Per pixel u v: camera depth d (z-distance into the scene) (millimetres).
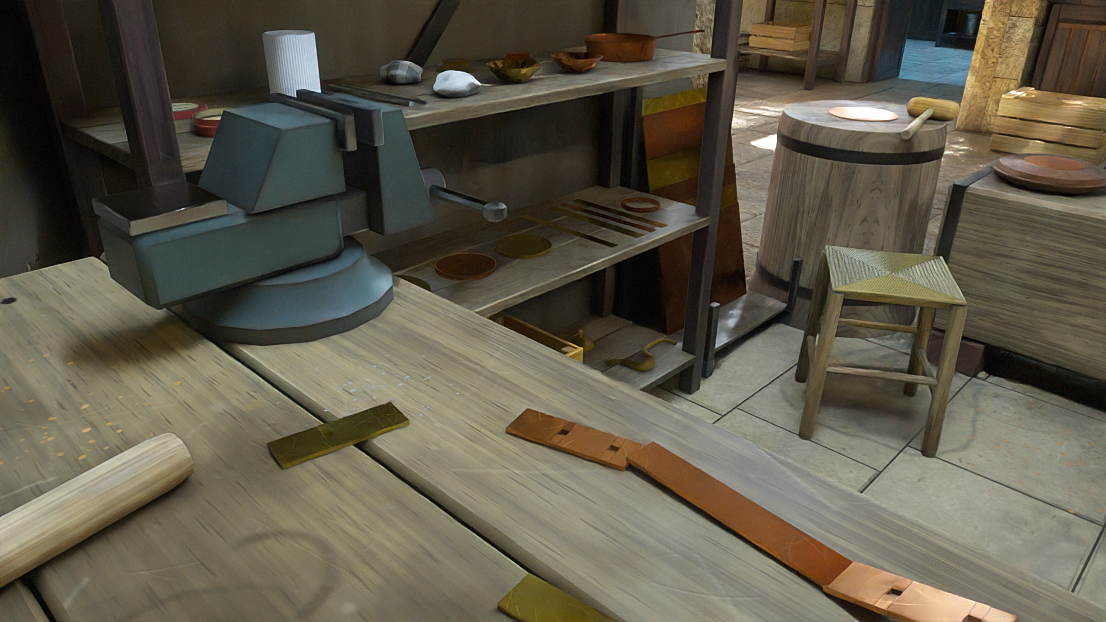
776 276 2504
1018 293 2065
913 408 2065
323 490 390
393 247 1686
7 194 1145
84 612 319
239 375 489
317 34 1413
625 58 1666
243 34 1318
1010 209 2018
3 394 466
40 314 562
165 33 1231
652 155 2159
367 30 1482
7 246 1166
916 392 2137
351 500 384
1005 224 2036
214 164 544
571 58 1589
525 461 414
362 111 541
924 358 1998
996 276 2090
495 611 323
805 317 2452
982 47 4783
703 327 2040
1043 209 1966
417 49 1556
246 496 386
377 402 464
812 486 398
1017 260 2043
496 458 416
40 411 451
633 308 2433
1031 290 2042
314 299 538
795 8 6772
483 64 1630
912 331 2039
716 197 1885
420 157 1663
